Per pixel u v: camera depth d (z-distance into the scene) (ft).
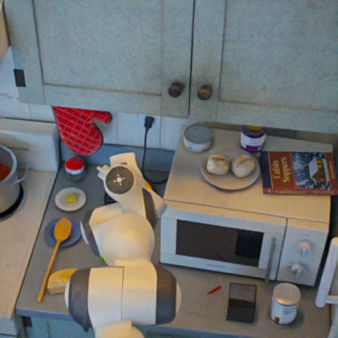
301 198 7.018
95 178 8.378
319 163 7.234
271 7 5.634
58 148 8.368
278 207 6.939
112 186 5.810
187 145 7.414
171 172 7.230
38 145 8.185
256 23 5.752
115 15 5.872
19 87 6.504
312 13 5.624
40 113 8.163
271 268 7.275
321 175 7.125
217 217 6.893
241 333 7.033
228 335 7.044
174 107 6.431
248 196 7.028
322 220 6.837
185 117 6.495
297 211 6.908
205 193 7.048
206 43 5.914
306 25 5.705
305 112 6.278
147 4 5.761
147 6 5.774
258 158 7.374
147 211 5.894
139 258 4.839
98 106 6.540
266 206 6.946
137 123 8.079
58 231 7.724
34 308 7.196
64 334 7.715
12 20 6.006
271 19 5.709
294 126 6.404
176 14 5.759
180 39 5.920
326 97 6.169
